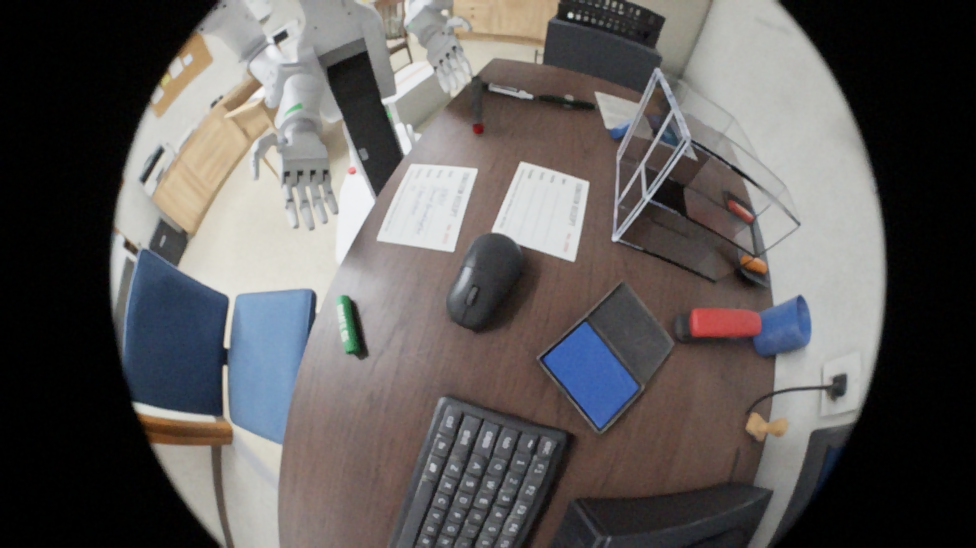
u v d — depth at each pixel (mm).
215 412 329
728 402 221
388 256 296
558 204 330
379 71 404
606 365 238
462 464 192
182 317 291
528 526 164
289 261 1090
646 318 269
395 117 1289
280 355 478
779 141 251
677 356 252
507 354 256
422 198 329
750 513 76
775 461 134
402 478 196
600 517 141
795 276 230
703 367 245
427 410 230
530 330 266
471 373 247
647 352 253
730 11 221
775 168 282
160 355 170
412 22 336
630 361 249
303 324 528
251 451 644
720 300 281
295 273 1064
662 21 358
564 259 300
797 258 228
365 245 302
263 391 441
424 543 148
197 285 370
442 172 350
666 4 428
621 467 203
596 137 399
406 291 279
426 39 359
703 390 233
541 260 298
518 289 284
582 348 245
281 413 424
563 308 276
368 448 207
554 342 254
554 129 401
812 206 181
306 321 537
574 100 419
